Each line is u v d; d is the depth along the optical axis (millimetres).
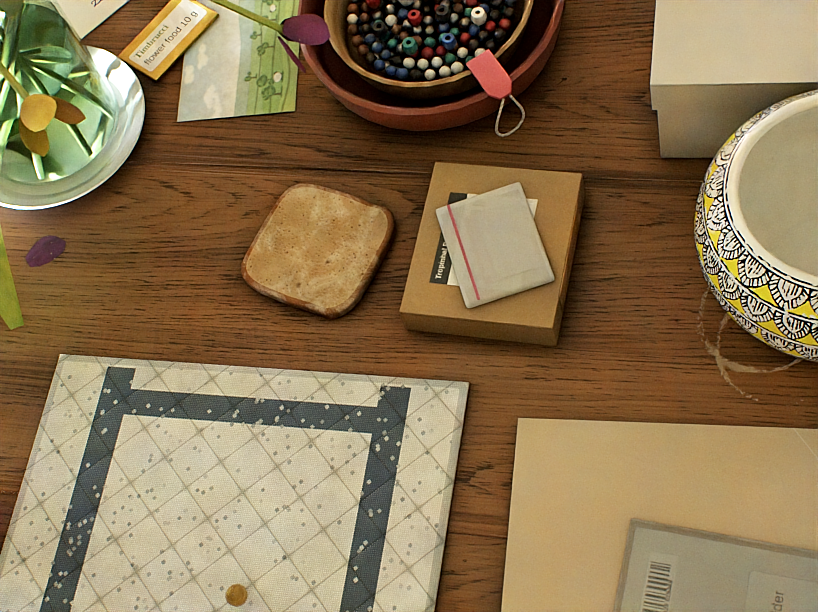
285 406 1138
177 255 1227
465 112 1184
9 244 1263
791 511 1026
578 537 1045
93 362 1189
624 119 1205
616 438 1074
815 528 1017
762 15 1101
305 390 1141
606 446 1072
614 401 1094
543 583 1035
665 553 1025
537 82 1238
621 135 1199
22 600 1105
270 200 1234
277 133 1264
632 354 1109
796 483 1034
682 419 1078
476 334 1135
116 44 1344
